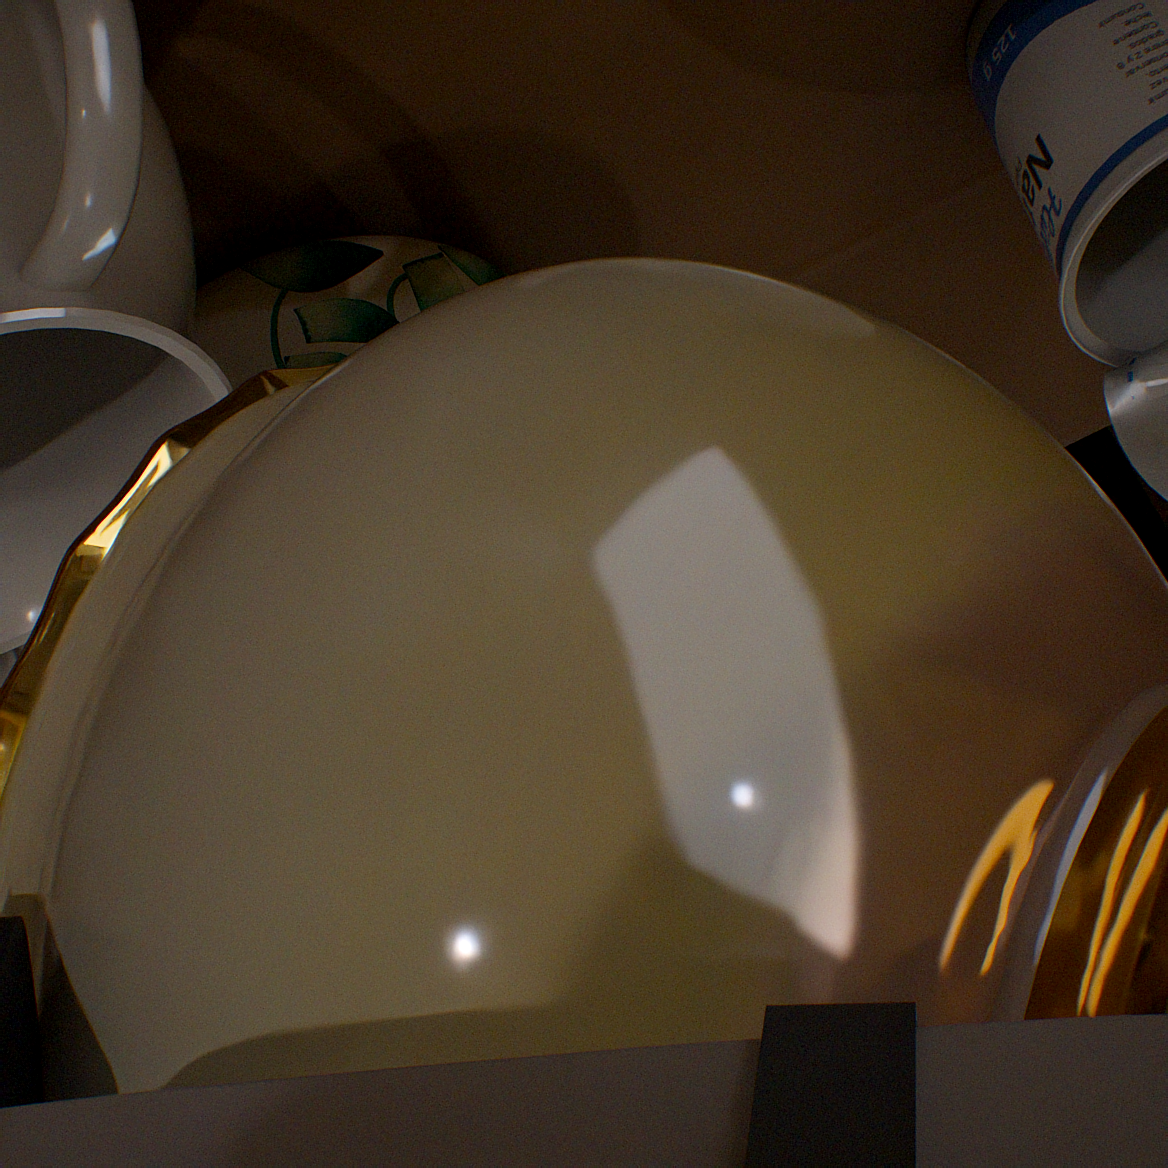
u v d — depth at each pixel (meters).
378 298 0.591
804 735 0.221
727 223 0.645
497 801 0.218
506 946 0.216
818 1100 0.160
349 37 0.574
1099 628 0.240
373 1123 0.166
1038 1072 0.166
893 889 0.221
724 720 0.220
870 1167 0.152
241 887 0.222
